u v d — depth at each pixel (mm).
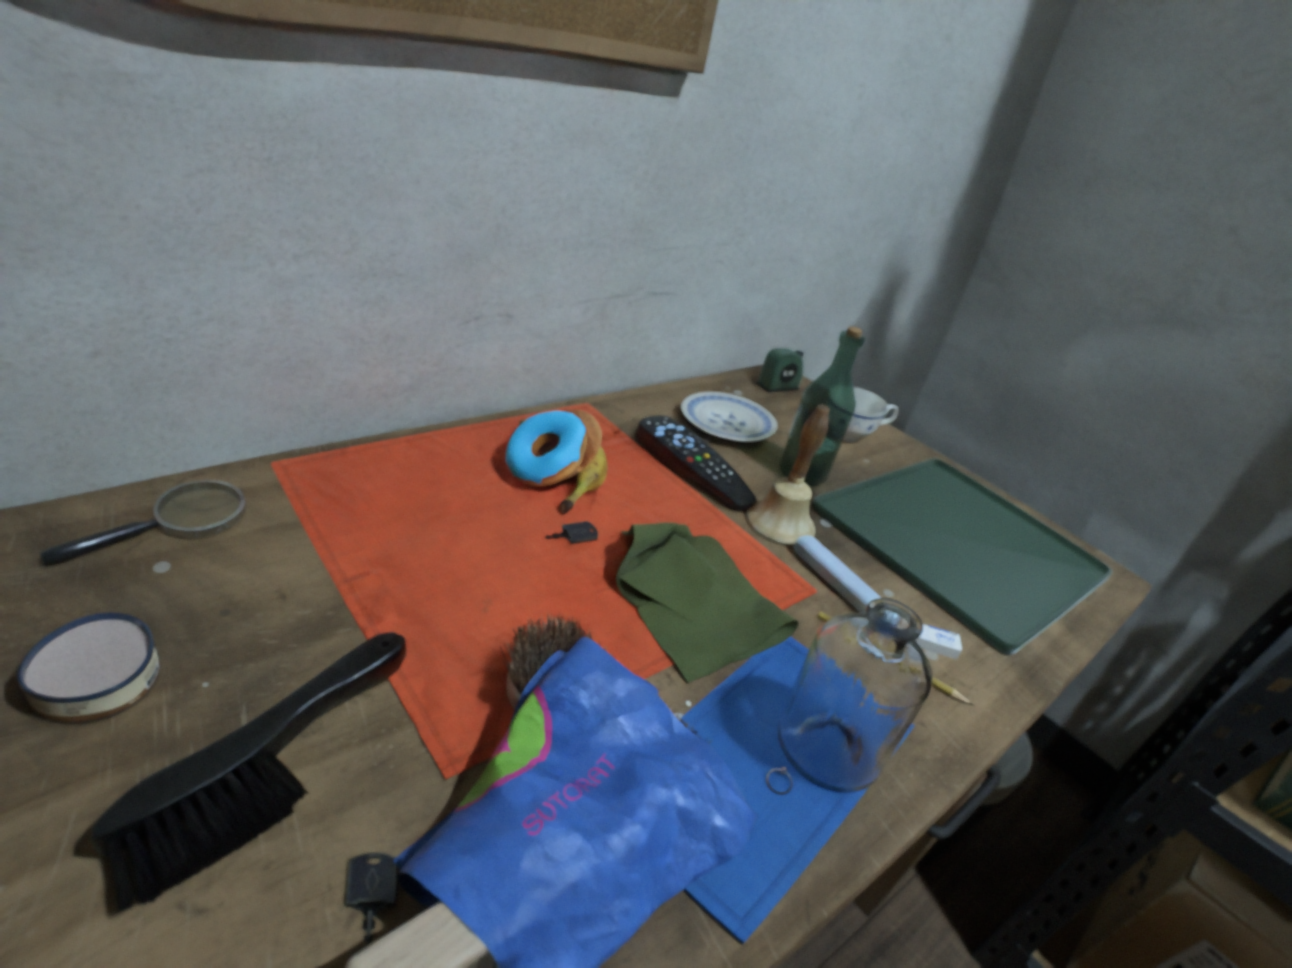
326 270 721
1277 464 1209
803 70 970
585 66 774
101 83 526
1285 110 1132
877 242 1300
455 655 578
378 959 327
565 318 944
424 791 476
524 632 556
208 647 539
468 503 752
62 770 433
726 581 693
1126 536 1449
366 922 393
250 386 734
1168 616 1405
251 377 730
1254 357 1201
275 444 786
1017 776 1298
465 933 347
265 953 370
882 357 1543
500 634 605
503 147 768
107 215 569
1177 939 1008
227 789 439
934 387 1734
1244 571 1279
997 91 1285
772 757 545
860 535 812
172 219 604
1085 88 1311
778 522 792
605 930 386
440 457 816
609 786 439
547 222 851
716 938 426
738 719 570
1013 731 613
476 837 392
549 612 637
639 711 484
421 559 666
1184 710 1342
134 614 548
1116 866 1028
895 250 1352
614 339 1020
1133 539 1438
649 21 756
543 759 454
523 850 385
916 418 1791
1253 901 970
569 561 701
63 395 618
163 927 373
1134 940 1052
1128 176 1291
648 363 1091
